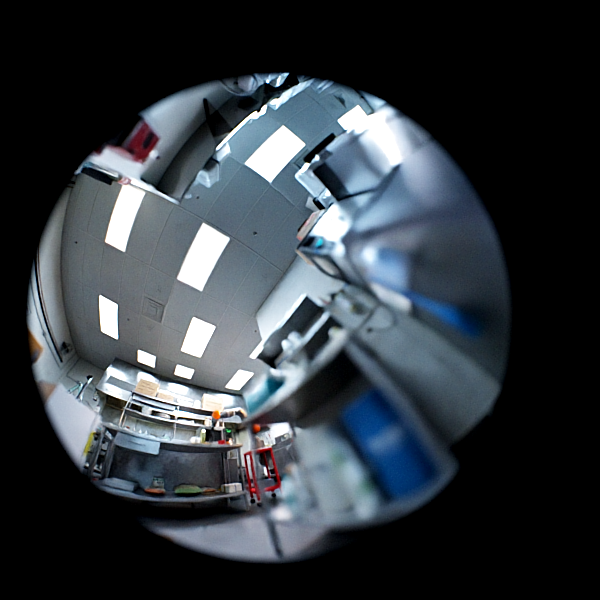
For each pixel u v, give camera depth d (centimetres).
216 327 288.9
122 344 237.4
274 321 213.7
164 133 36.5
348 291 116.9
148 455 84.3
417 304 47.6
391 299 65.5
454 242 13.1
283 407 73.9
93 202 75.7
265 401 79.0
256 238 214.2
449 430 21.5
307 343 105.7
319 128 106.9
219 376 382.3
